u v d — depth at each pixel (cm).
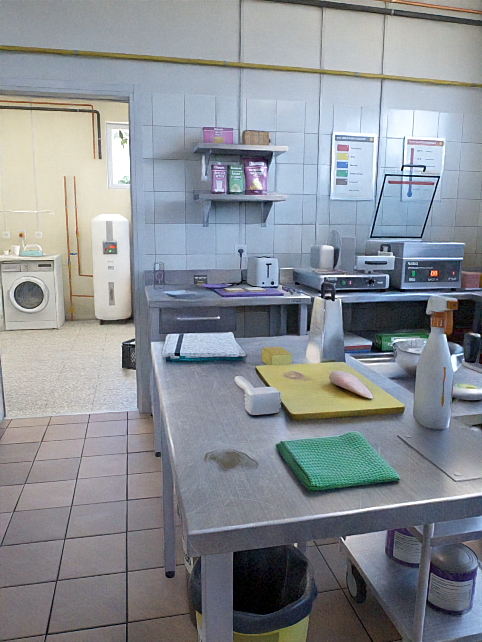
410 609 142.6
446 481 78.1
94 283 635.2
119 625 161.0
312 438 90.5
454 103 353.0
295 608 114.1
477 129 360.3
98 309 636.6
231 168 311.5
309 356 148.9
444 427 97.5
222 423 100.6
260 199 309.7
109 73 300.5
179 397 115.4
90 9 291.6
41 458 276.5
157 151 314.8
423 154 353.0
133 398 373.6
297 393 114.4
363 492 74.8
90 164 639.8
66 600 171.4
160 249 326.7
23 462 271.4
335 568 189.4
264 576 140.3
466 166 363.9
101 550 198.7
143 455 281.8
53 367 451.7
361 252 358.3
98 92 299.8
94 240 621.1
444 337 97.2
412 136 350.4
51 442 296.9
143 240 322.1
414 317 377.8
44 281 600.0
